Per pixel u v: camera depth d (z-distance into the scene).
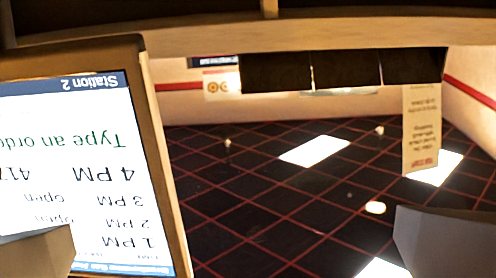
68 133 0.367
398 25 0.448
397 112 7.314
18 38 0.729
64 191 0.412
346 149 6.106
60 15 0.725
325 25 0.466
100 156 0.377
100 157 0.378
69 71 0.332
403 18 0.444
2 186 0.425
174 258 0.451
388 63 0.513
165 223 0.418
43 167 0.397
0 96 0.355
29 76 0.340
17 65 0.335
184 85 7.898
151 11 0.698
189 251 4.122
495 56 4.738
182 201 5.178
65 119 0.359
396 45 0.457
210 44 0.498
